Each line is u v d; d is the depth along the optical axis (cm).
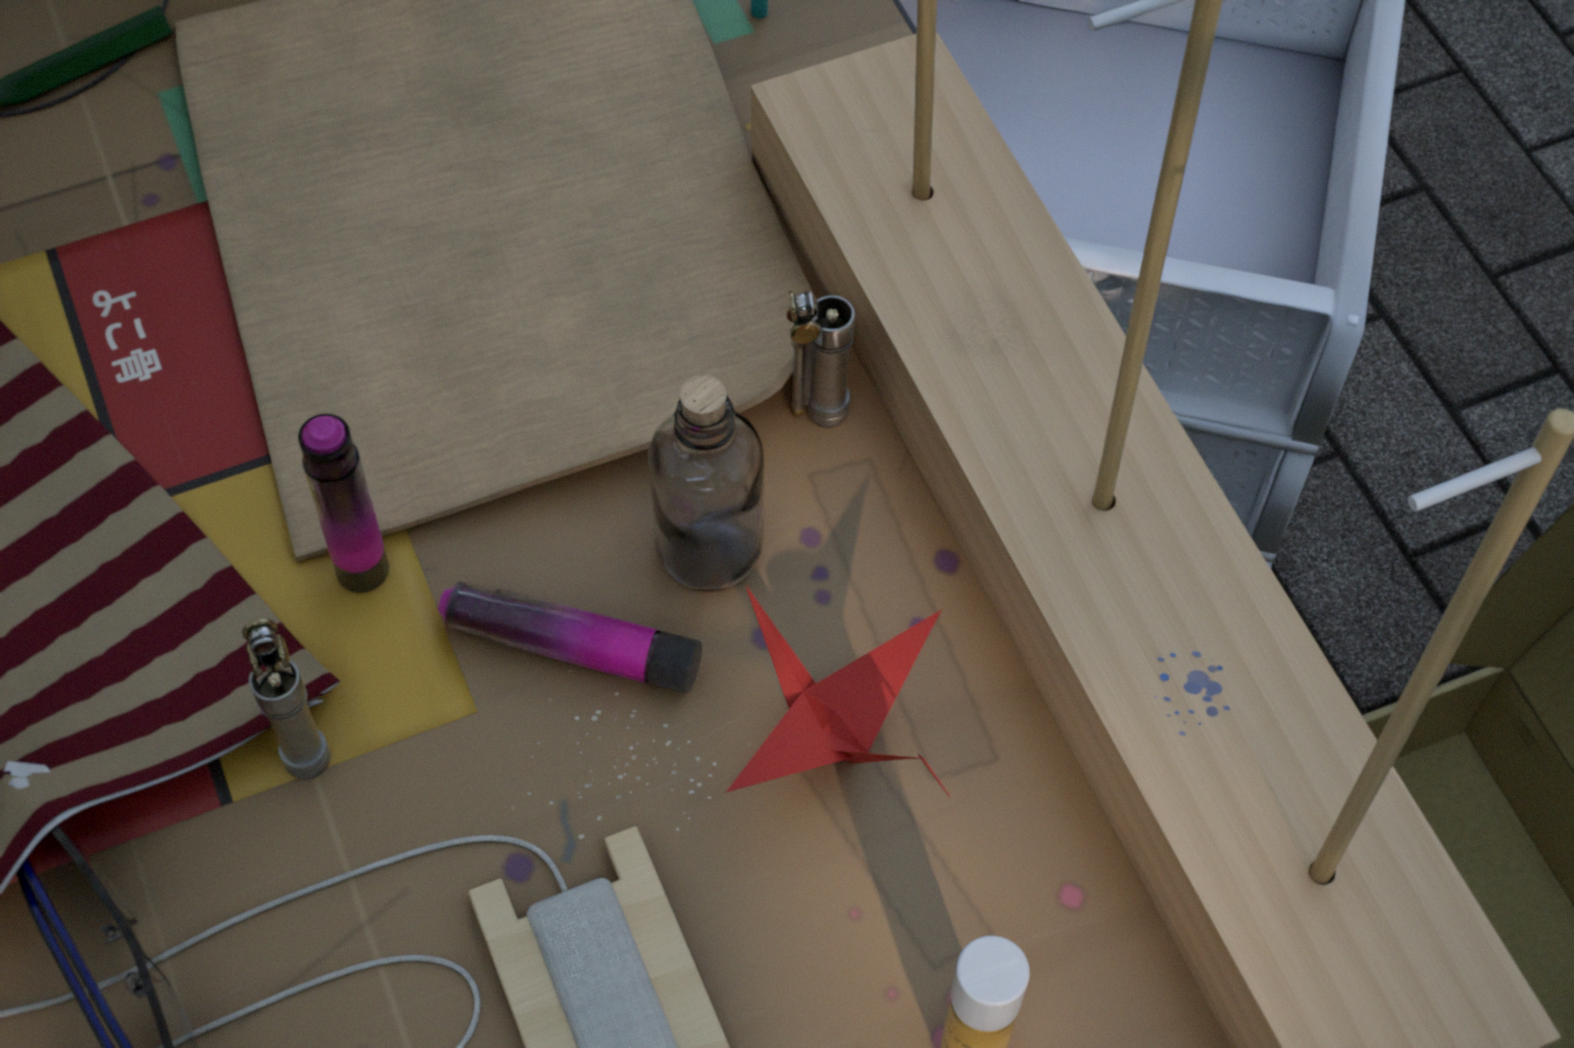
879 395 83.4
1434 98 185.1
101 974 71.2
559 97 90.1
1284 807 70.0
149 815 74.1
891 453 82.2
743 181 88.2
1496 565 51.0
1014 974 62.6
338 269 85.8
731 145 89.1
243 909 72.5
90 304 85.2
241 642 77.3
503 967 70.6
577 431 81.0
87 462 81.2
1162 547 75.0
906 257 81.4
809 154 83.9
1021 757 75.8
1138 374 68.8
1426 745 153.1
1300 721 71.6
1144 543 75.1
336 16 92.8
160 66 91.7
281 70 91.1
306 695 71.2
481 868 73.3
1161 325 130.3
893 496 81.2
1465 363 170.9
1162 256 63.5
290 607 78.4
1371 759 61.2
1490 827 150.3
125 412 82.6
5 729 74.5
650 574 79.3
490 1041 70.3
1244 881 68.7
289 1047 70.1
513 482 79.9
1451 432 167.4
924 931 72.4
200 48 91.7
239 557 79.3
